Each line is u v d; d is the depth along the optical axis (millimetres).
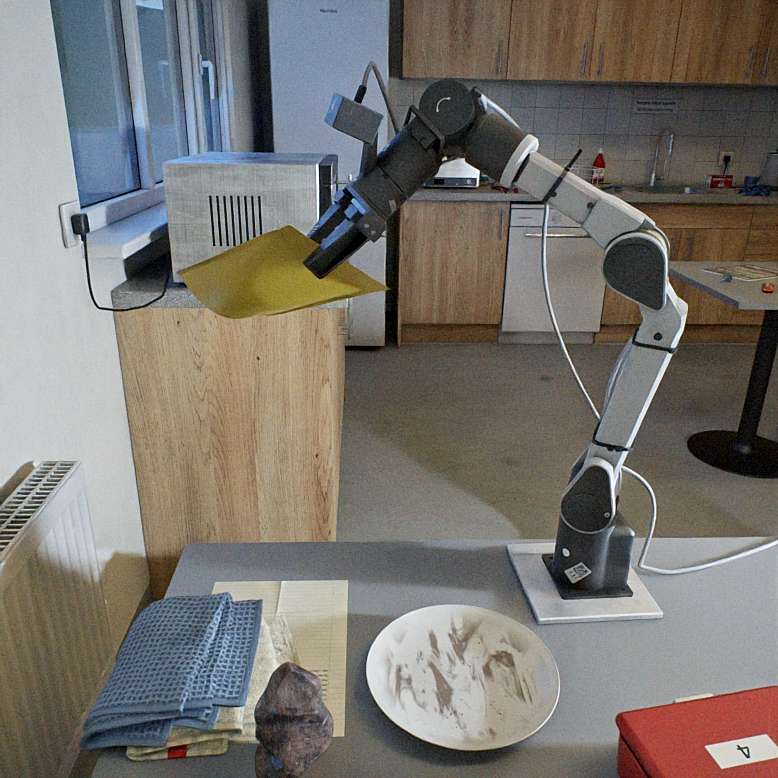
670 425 3133
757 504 2495
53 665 1098
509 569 901
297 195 1587
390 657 736
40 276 1268
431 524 2340
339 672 729
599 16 3741
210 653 691
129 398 1719
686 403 3381
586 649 767
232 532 1876
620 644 775
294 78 3479
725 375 3765
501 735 643
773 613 828
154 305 1634
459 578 882
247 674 680
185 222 1600
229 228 1609
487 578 883
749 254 4010
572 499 793
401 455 2815
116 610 1663
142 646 703
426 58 3784
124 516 1720
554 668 713
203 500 1835
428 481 2616
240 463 1799
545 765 628
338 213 793
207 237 1614
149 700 635
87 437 1487
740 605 841
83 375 1465
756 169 4392
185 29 2479
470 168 3927
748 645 777
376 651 735
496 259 3962
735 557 925
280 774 592
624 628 800
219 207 1590
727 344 4281
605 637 785
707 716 602
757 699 621
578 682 722
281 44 3419
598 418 829
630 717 600
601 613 810
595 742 652
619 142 4297
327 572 890
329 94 3513
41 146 1273
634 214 691
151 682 653
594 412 835
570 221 3882
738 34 3802
